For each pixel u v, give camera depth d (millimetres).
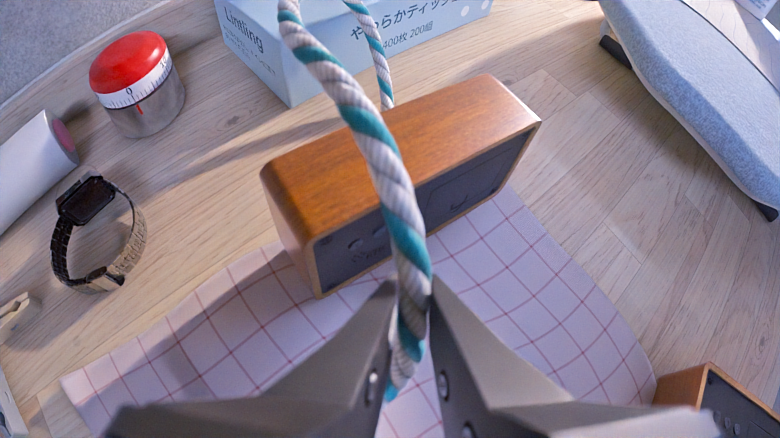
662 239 229
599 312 198
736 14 323
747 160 173
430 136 153
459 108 164
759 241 241
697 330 197
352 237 148
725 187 265
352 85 102
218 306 182
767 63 260
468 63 292
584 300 201
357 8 210
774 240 245
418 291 97
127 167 218
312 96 255
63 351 155
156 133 233
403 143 149
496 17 335
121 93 188
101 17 205
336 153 143
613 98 296
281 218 138
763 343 194
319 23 209
